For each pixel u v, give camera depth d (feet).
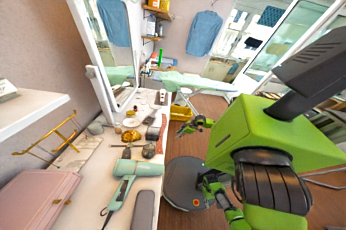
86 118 2.261
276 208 0.636
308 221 3.570
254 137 0.801
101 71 1.552
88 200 1.359
